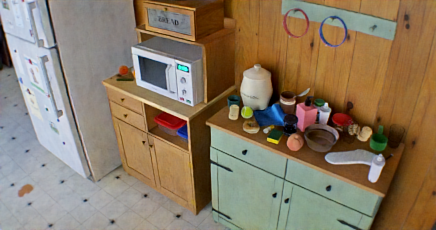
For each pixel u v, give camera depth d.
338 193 1.531
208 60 1.877
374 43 1.536
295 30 1.776
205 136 2.116
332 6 1.585
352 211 1.522
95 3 2.131
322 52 1.737
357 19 1.518
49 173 2.791
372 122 1.730
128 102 2.229
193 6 1.761
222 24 1.975
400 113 1.603
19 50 2.296
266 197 1.866
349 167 1.511
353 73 1.678
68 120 2.265
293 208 1.772
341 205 1.549
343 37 1.625
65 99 2.191
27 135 3.271
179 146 2.106
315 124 1.693
